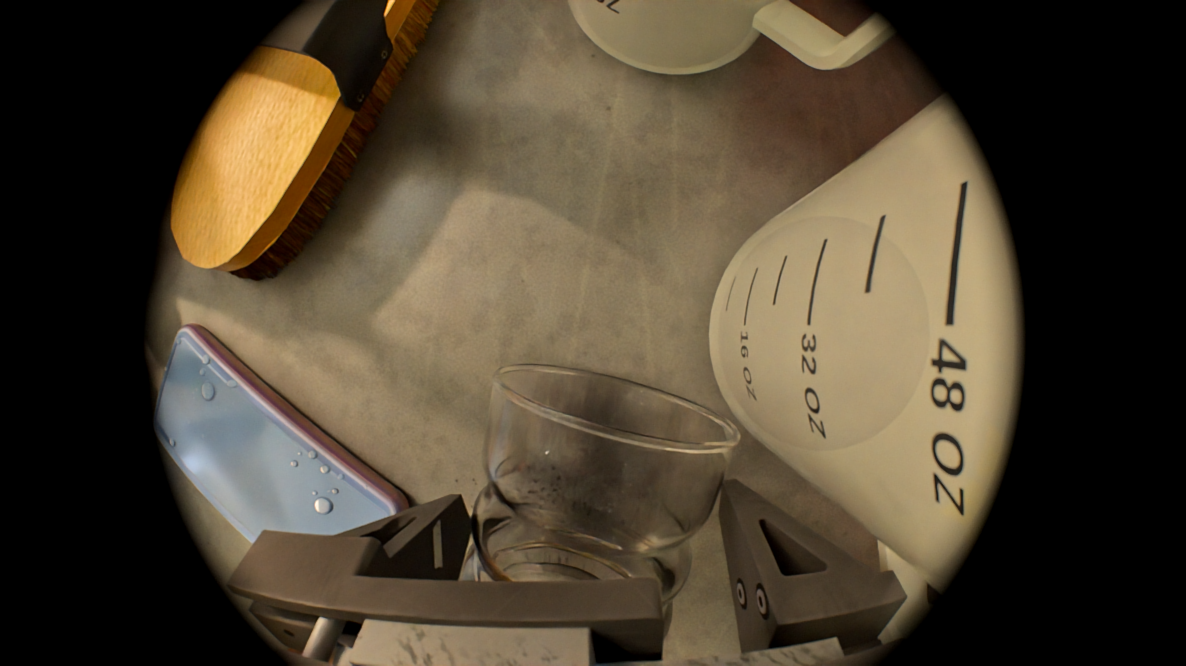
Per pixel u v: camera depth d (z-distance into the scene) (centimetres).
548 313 17.0
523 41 16.5
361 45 11.5
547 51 16.5
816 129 16.5
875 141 16.4
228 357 16.6
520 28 16.5
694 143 16.6
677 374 17.0
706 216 16.7
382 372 17.2
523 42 16.5
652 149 16.6
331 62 10.5
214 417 16.3
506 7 16.4
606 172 16.7
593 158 16.7
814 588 7.8
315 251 17.0
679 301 16.9
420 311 17.0
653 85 16.5
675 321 16.9
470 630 5.8
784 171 16.6
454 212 16.8
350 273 17.0
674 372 17.0
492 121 16.7
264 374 17.2
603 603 5.9
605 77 16.5
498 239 16.9
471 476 17.3
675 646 17.5
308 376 17.2
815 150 16.5
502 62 16.5
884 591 7.3
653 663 5.6
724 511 11.3
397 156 16.8
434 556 9.6
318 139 13.8
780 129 16.5
